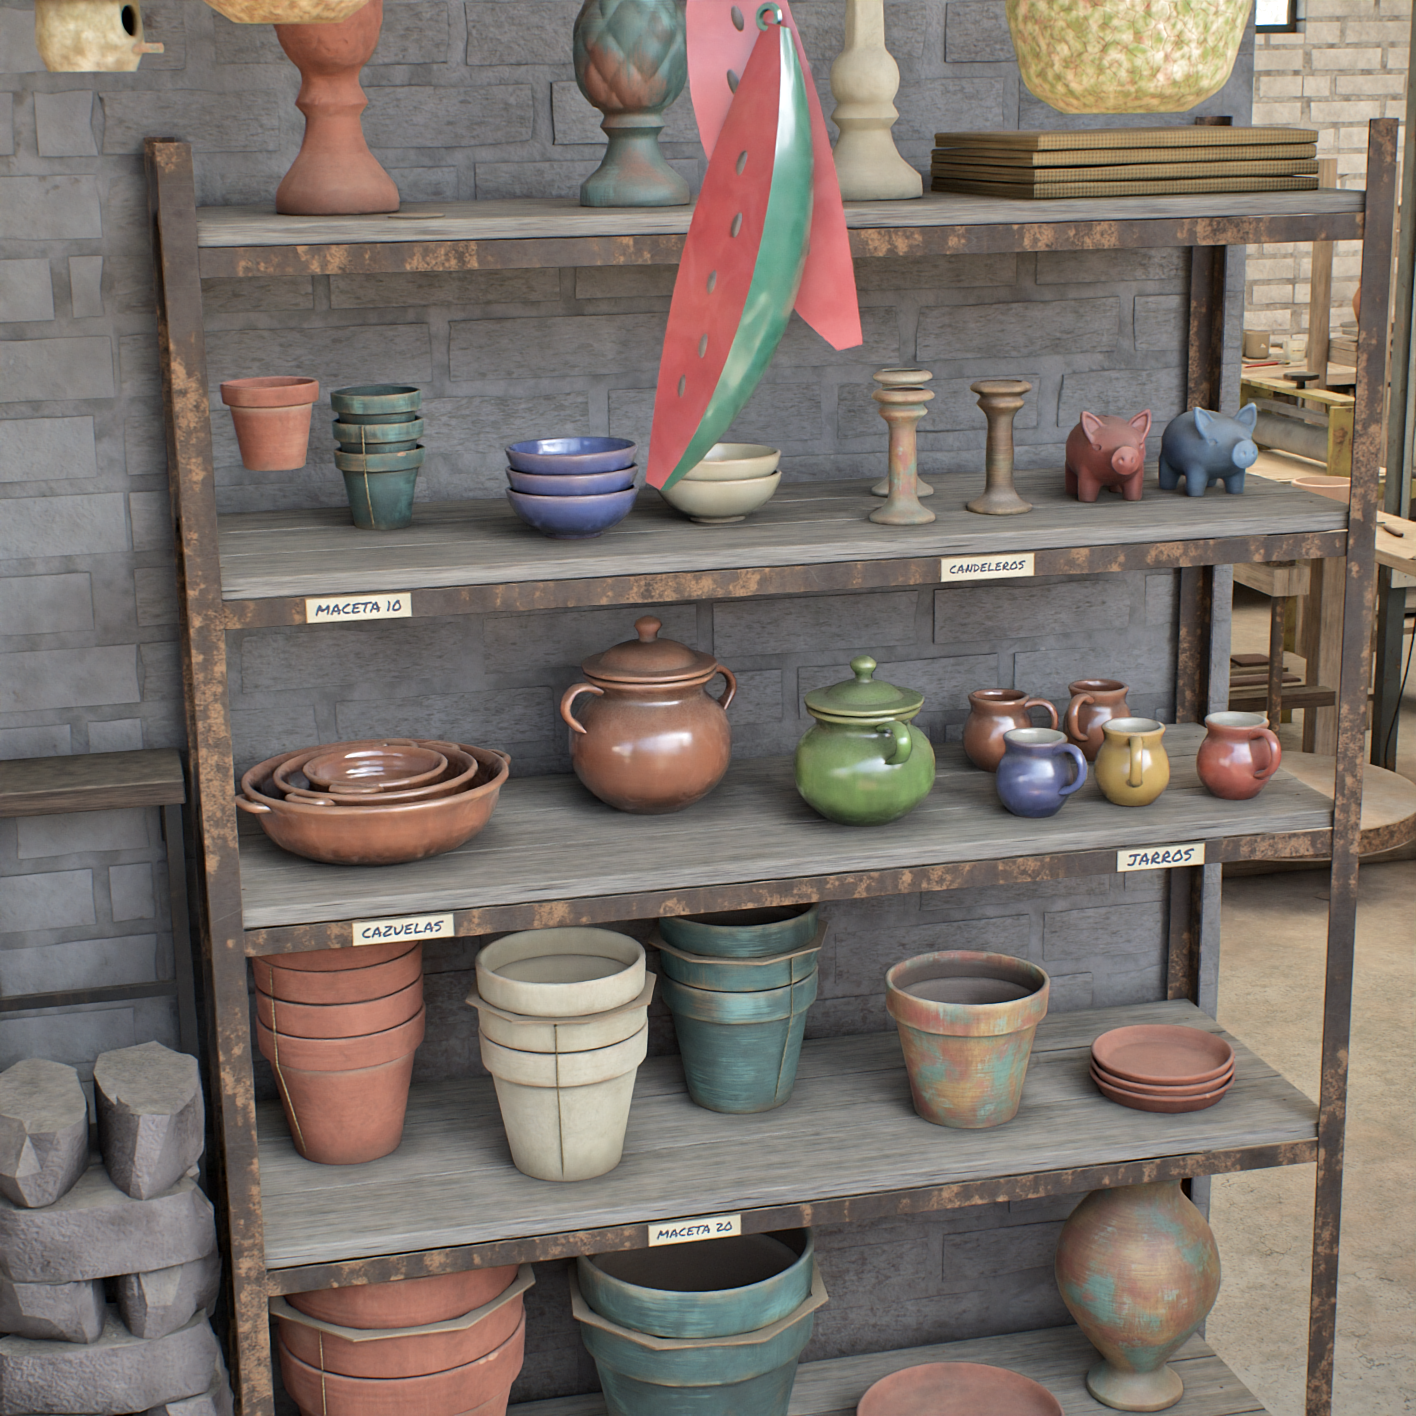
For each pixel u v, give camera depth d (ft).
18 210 9.240
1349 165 29.531
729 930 9.691
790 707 10.488
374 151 9.518
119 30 4.416
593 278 9.830
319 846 8.896
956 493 9.805
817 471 10.255
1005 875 9.250
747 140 3.886
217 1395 9.112
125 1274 8.938
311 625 9.894
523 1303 9.979
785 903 9.056
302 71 8.513
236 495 9.690
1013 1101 9.889
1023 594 10.615
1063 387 10.437
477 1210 9.195
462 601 8.486
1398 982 16.848
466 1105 10.148
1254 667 22.647
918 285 10.172
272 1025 9.434
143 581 9.680
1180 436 9.630
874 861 9.120
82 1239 8.758
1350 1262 12.883
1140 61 3.915
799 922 9.790
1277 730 19.050
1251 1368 11.841
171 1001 10.130
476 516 9.449
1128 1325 10.476
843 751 9.257
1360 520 9.244
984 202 8.730
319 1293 9.369
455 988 10.406
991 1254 11.360
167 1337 8.950
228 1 4.437
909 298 10.184
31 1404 8.913
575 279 9.828
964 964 10.209
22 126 9.184
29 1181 8.685
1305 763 19.854
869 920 10.814
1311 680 21.125
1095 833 9.318
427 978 10.365
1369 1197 13.626
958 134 9.489
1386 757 21.171
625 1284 9.675
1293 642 23.476
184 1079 9.077
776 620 10.368
